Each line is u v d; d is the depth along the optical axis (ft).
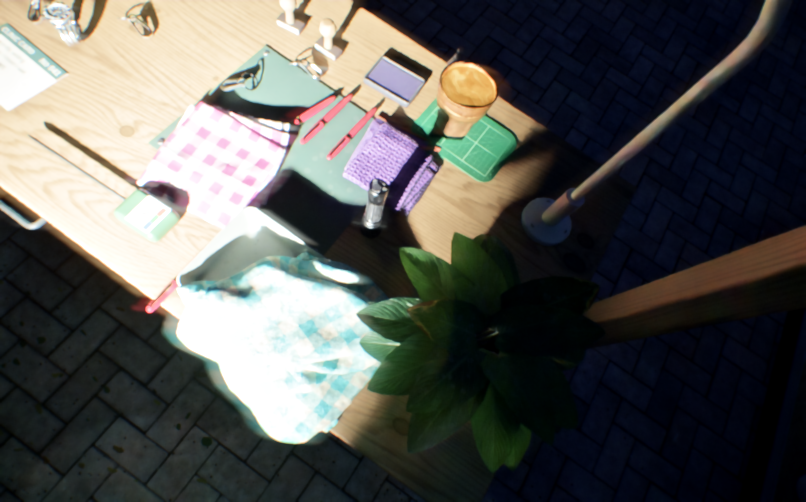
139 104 2.212
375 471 4.477
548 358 1.450
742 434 5.294
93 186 2.021
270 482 4.293
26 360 4.312
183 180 2.059
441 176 2.361
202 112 2.164
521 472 4.710
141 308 4.663
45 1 2.339
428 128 2.450
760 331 5.866
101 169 2.057
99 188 2.023
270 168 2.151
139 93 2.235
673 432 5.157
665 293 1.562
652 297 1.627
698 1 8.285
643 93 7.134
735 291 1.276
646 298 1.663
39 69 2.185
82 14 2.349
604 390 5.201
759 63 7.923
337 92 2.446
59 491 3.983
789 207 6.784
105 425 4.227
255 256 2.017
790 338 5.745
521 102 6.619
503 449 1.321
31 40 2.240
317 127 2.282
